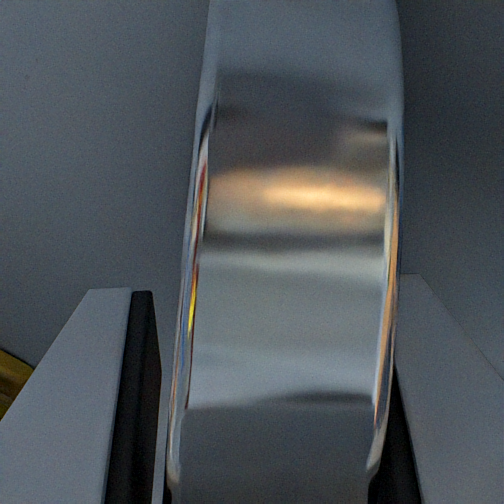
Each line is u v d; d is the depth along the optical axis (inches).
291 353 3.09
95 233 6.25
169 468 3.15
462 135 5.76
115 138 5.79
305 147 3.18
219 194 3.12
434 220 6.17
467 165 5.90
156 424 4.01
